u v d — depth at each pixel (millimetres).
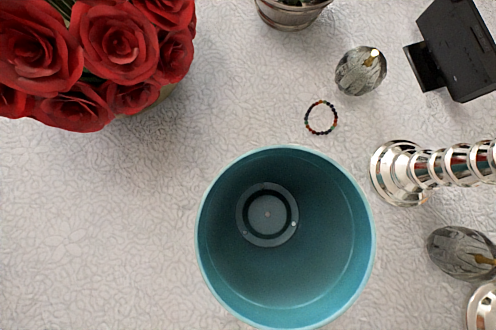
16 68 183
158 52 229
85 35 186
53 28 174
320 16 425
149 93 275
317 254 286
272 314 212
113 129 389
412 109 398
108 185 375
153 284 352
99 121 258
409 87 404
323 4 339
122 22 200
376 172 365
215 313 346
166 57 256
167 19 232
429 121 394
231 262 276
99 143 386
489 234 366
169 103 397
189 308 347
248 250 329
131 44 212
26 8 164
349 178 211
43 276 351
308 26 416
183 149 385
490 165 216
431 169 287
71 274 352
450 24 341
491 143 219
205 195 207
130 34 203
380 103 399
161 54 260
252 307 215
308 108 397
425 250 362
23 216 365
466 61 335
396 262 359
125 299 348
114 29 196
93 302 346
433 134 391
